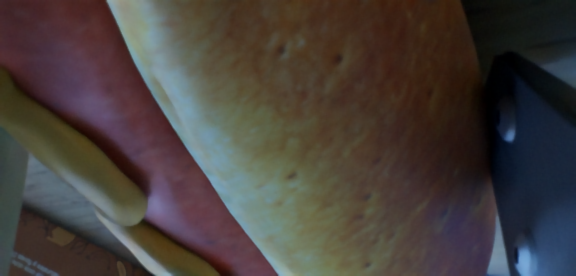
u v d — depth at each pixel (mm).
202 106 100
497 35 148
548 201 122
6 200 137
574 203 113
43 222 380
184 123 103
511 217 139
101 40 99
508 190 140
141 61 97
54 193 343
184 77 97
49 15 94
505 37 148
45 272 373
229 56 96
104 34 99
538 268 128
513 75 135
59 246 377
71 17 95
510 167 138
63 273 373
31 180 343
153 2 88
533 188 128
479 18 147
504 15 143
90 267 374
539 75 131
